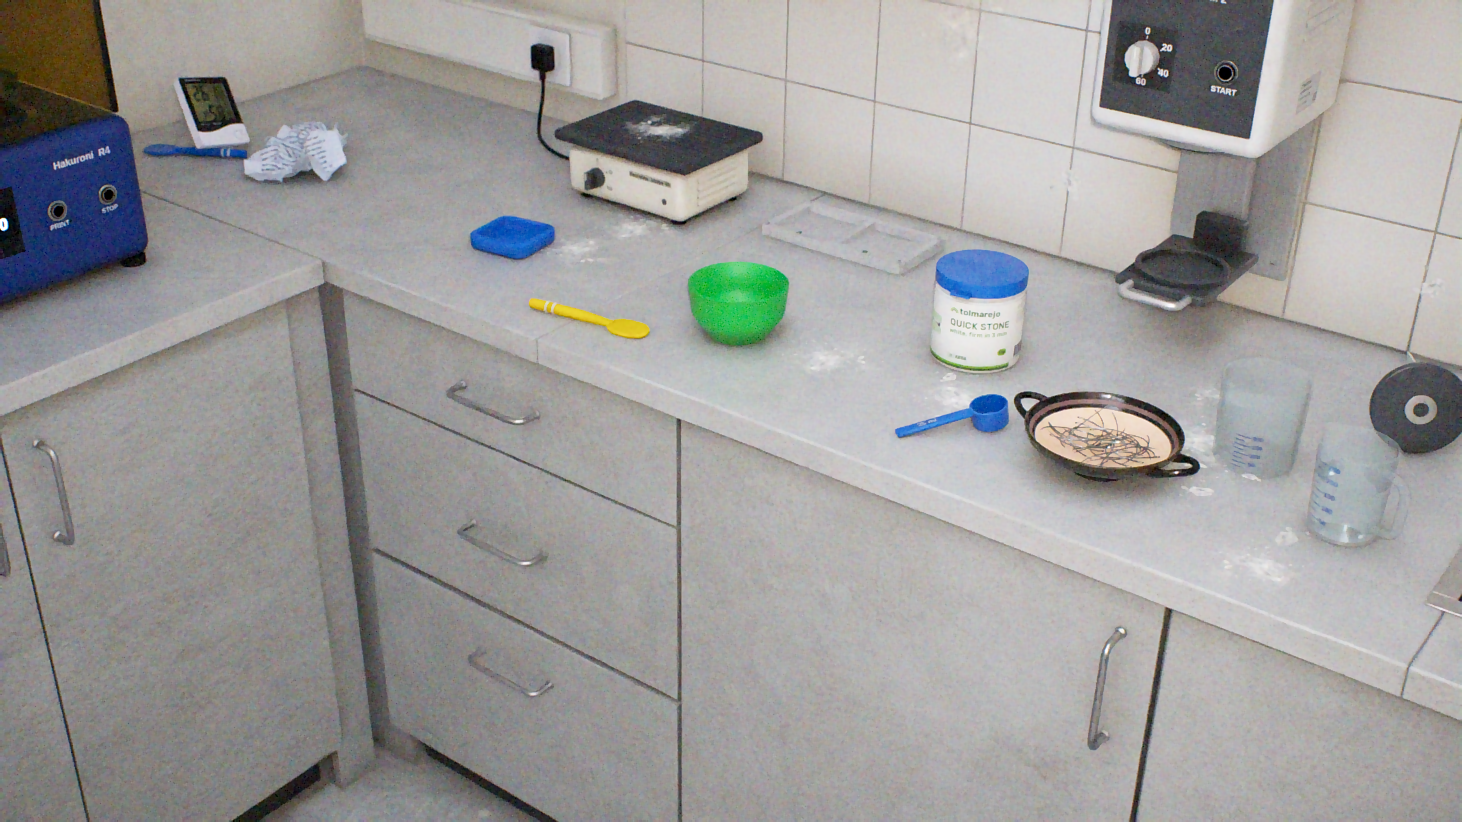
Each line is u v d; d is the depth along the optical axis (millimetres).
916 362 1893
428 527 2262
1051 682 1676
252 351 2116
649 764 2155
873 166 2295
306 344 2216
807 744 1945
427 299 2037
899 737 1844
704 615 1972
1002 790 1777
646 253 2167
